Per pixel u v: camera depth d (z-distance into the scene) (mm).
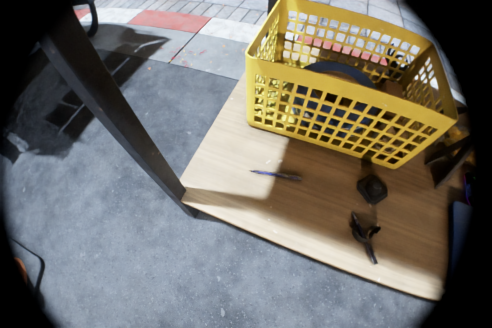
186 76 1052
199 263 661
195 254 673
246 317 588
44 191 788
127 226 719
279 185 558
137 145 319
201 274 646
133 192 776
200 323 583
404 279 440
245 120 660
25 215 741
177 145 864
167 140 877
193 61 1105
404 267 453
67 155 863
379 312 572
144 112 953
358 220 509
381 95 385
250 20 1290
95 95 220
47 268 651
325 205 530
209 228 709
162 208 746
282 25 645
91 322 579
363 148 585
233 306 603
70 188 791
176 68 1085
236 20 1295
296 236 499
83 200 767
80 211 747
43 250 680
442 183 512
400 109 392
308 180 562
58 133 923
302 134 590
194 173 582
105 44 1244
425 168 566
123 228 716
